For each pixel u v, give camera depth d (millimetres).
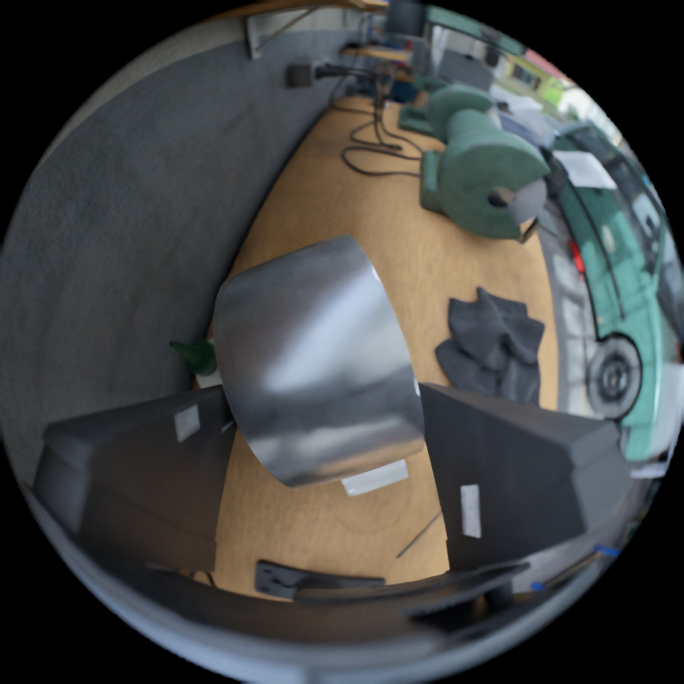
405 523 268
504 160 180
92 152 65
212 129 194
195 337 323
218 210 291
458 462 70
